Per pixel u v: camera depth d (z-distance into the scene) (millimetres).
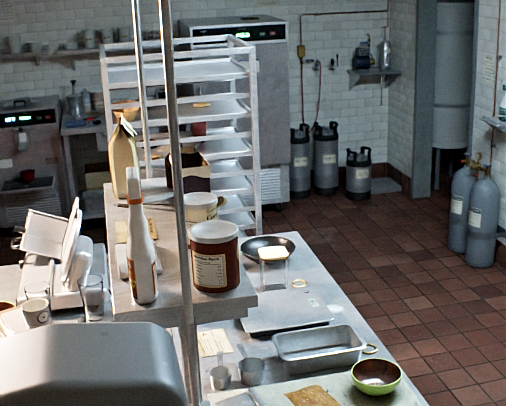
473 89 4807
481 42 4633
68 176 5235
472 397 3329
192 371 1451
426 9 5496
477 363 3607
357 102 6271
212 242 1417
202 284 1460
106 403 931
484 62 4620
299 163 6006
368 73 5903
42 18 5443
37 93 5628
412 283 4522
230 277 1459
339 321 2325
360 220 5597
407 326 4011
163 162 2996
